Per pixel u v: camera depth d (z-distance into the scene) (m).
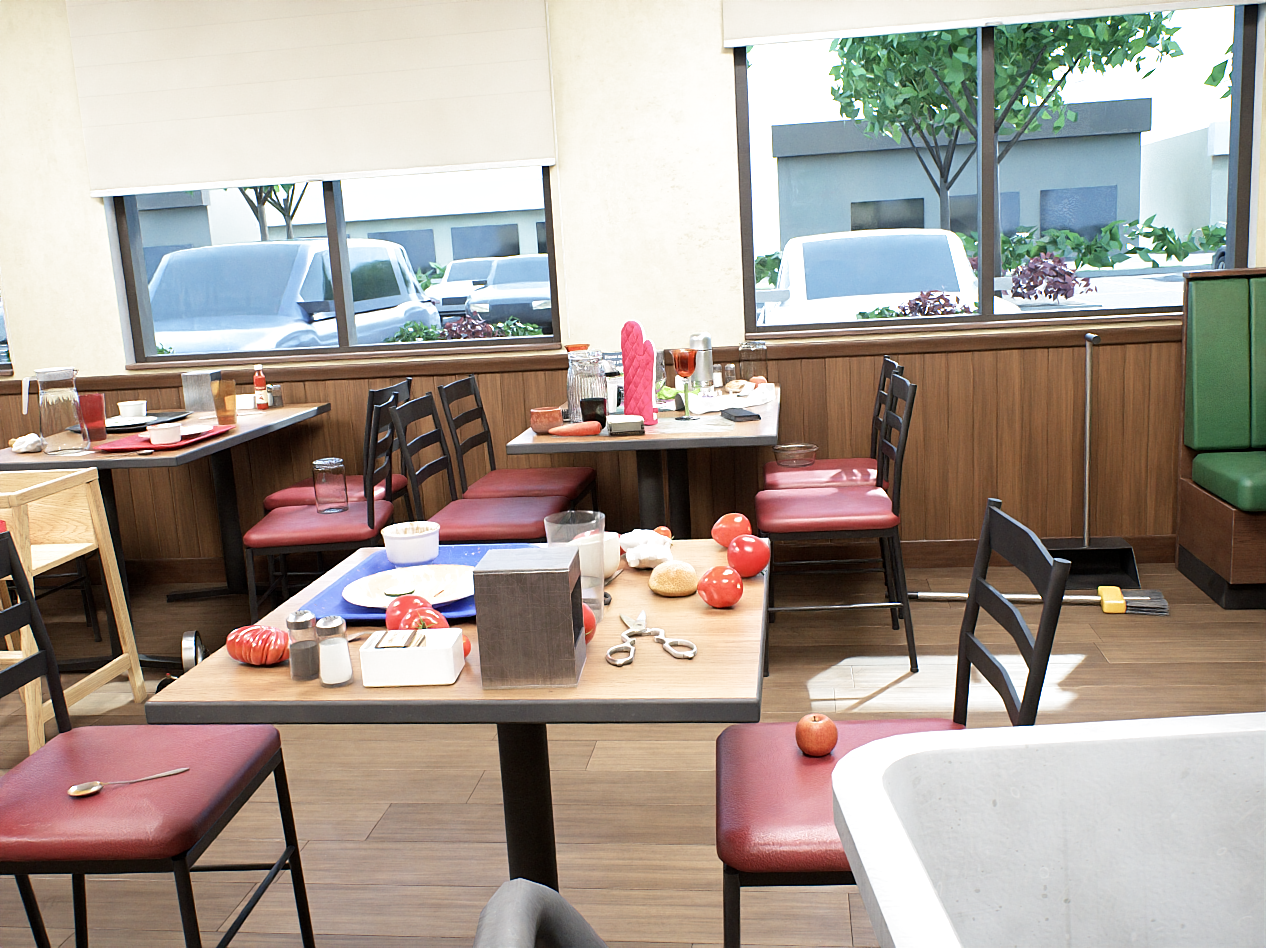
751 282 4.452
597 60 4.302
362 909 2.339
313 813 2.765
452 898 2.360
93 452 3.619
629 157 4.354
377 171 4.449
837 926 2.185
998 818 0.609
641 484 3.458
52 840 1.695
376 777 2.940
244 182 4.525
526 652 1.412
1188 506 4.129
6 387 4.848
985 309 4.360
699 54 4.251
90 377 4.786
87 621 4.373
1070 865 0.611
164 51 4.480
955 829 0.610
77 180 4.651
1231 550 3.732
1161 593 3.923
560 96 4.344
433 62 4.354
